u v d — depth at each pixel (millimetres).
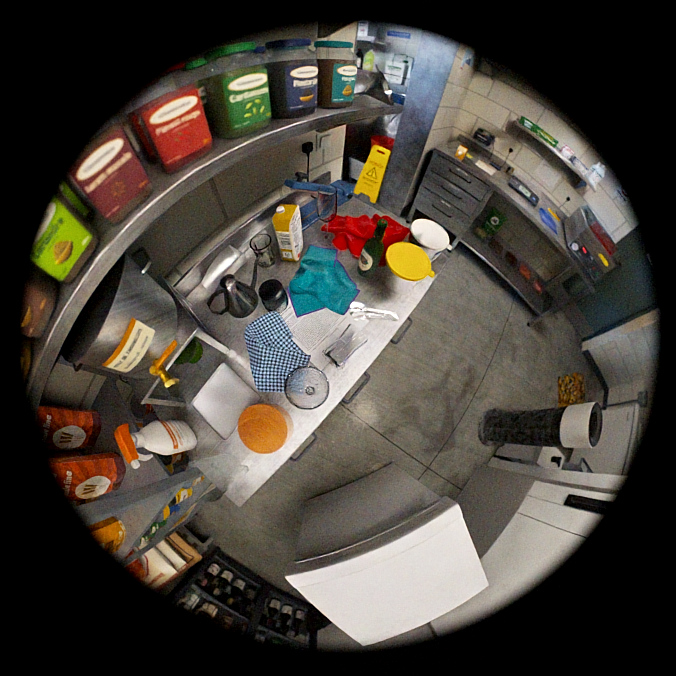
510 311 1754
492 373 1550
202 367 563
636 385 939
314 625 503
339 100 262
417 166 1370
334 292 645
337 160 746
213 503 1109
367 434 1371
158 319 326
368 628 283
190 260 565
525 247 1655
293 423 540
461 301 1729
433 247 608
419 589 369
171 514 558
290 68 150
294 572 406
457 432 1395
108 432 384
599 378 1575
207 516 1060
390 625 288
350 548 496
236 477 477
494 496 911
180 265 541
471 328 1658
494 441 1271
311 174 714
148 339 303
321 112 274
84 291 147
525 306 1798
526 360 1609
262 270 669
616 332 1147
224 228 597
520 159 1009
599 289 1213
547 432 760
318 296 628
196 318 535
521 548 438
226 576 742
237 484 470
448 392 1486
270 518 1125
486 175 1065
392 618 307
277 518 1131
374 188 1893
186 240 500
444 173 1256
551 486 583
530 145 830
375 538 512
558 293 1770
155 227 380
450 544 443
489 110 817
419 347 1577
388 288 676
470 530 828
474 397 1482
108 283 206
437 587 367
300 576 391
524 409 1463
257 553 998
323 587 377
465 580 368
